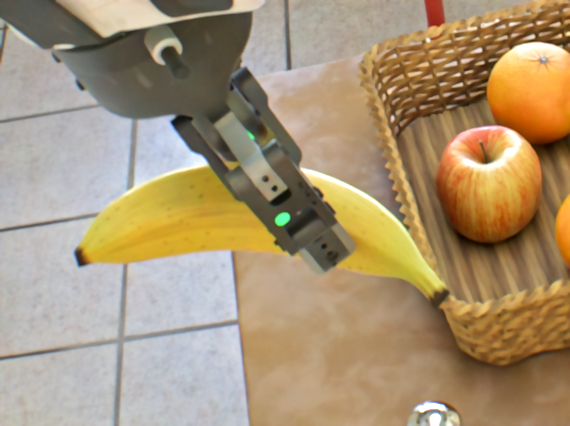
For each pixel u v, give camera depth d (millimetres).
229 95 590
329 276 1083
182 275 2101
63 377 1979
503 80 1126
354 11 2520
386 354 1022
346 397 997
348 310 1056
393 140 1076
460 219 1065
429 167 1153
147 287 2091
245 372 1025
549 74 1118
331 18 2513
